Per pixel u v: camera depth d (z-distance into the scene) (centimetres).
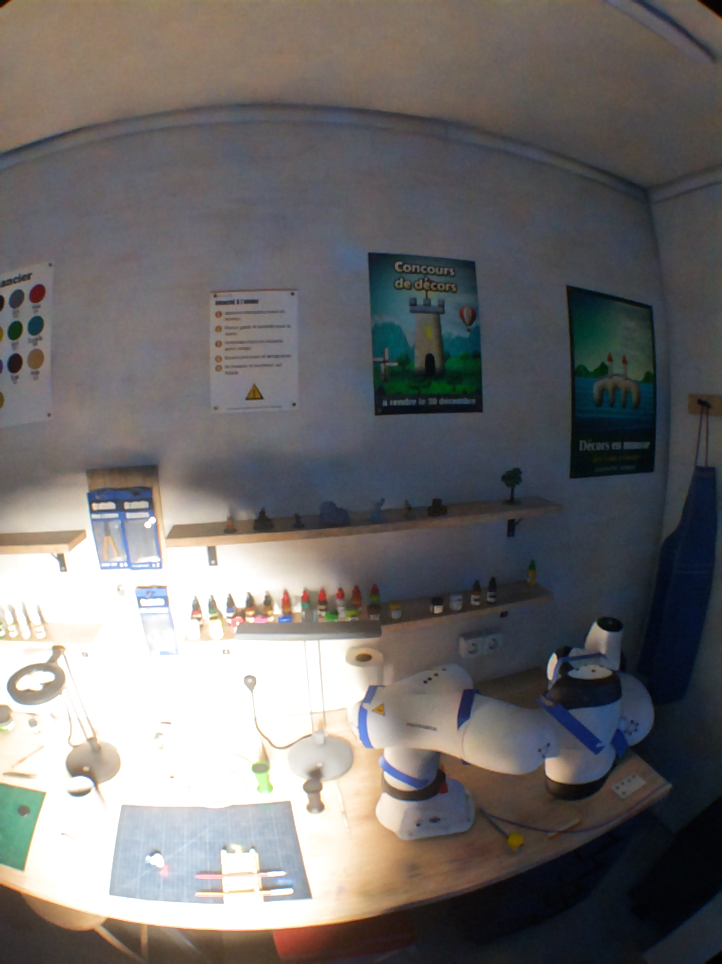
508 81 75.3
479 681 134.9
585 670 54.8
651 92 59.9
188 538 95.0
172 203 91.7
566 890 76.7
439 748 63.4
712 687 110.4
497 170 107.2
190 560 108.7
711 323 108.9
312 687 122.2
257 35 58.7
